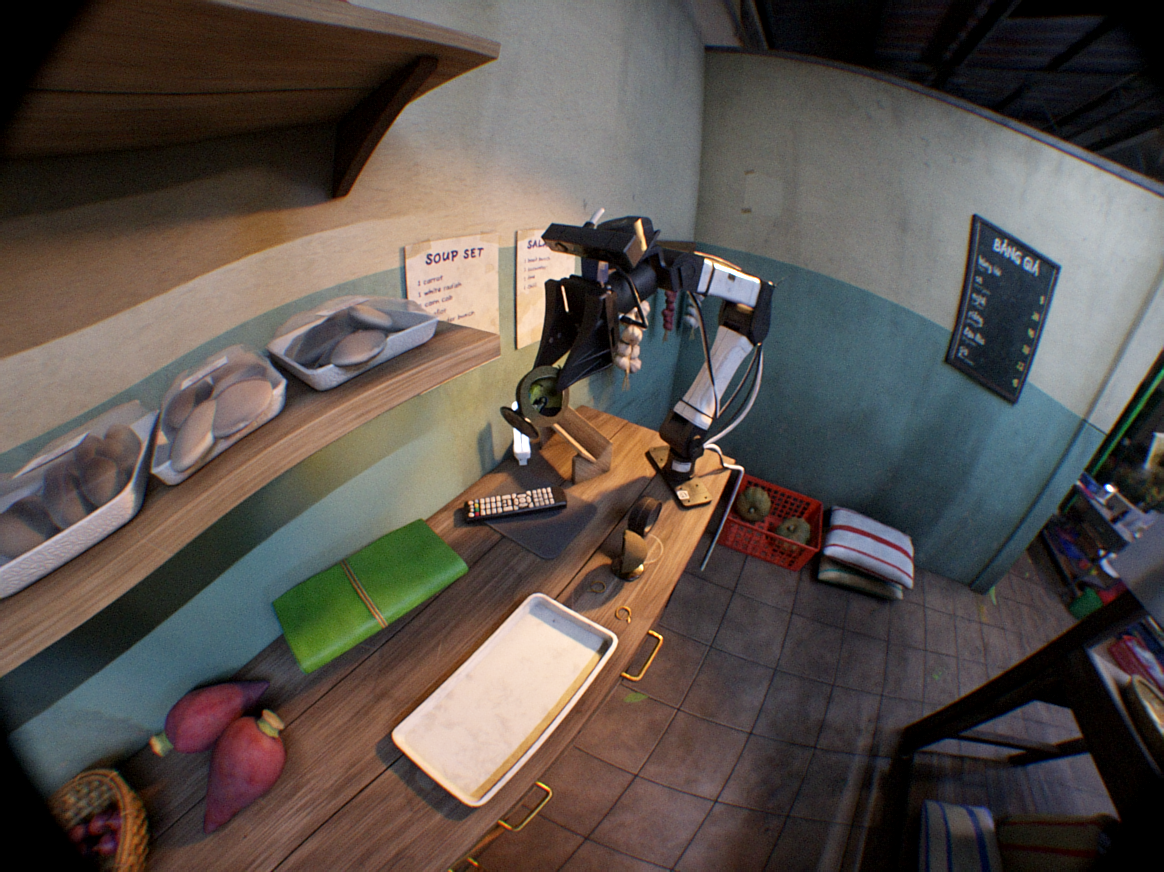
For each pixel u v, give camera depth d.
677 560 0.596
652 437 0.914
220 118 0.079
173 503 0.091
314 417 0.184
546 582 0.545
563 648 0.444
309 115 0.163
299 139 0.191
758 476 1.761
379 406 0.228
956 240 0.711
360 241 0.349
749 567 1.497
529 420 0.403
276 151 0.175
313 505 0.403
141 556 0.060
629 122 0.713
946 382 0.999
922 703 0.672
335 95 0.149
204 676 0.177
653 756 0.786
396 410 0.509
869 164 0.806
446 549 0.466
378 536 0.535
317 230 0.286
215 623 0.222
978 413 0.918
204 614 0.206
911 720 0.628
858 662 0.977
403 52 0.122
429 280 0.473
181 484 0.105
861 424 1.341
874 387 1.241
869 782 0.477
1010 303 0.620
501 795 0.239
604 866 0.405
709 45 0.858
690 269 0.467
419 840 0.149
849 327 1.209
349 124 0.210
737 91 0.923
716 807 0.578
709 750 0.787
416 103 0.293
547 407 0.445
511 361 0.720
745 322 0.629
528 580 0.545
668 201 1.078
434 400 0.575
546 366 0.411
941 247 0.778
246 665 0.256
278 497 0.343
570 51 0.430
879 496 1.400
